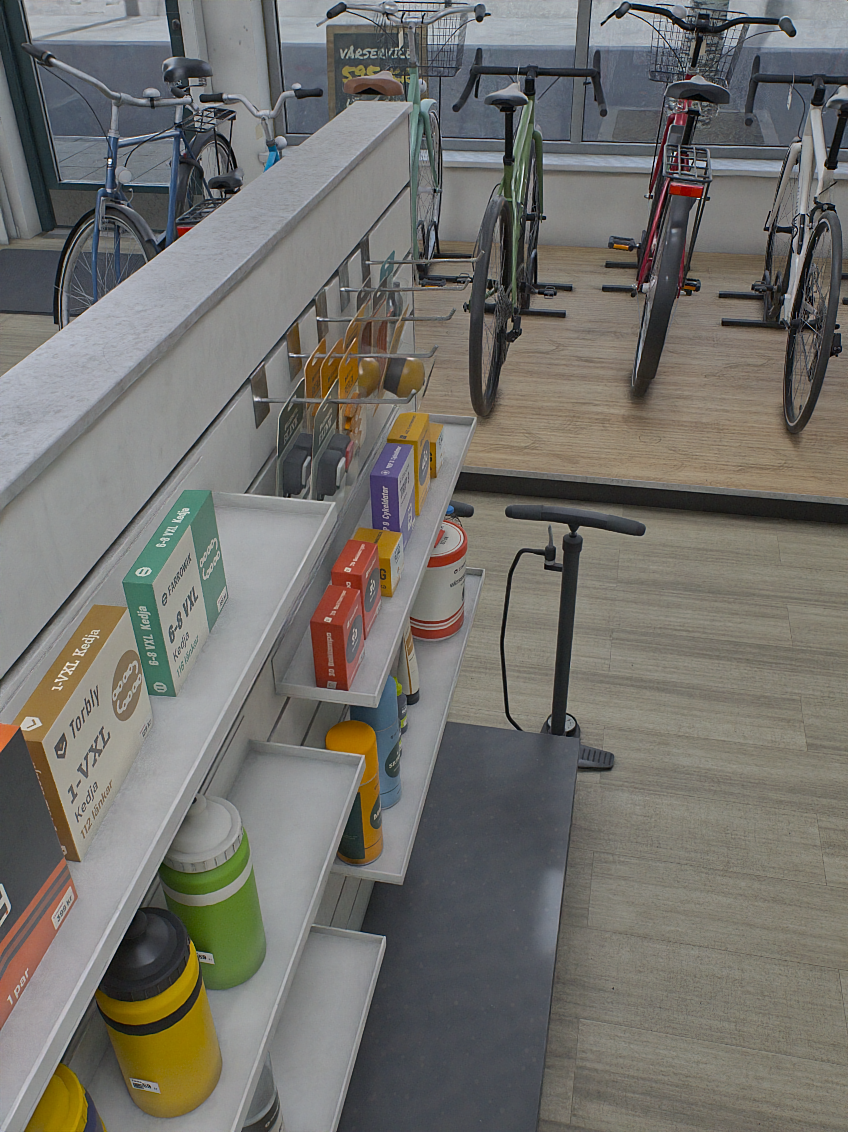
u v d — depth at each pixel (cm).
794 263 353.9
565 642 208.6
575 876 201.1
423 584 164.6
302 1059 112.4
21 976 51.6
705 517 308.3
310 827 99.9
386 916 180.3
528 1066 157.5
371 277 139.5
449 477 155.6
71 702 56.0
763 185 461.1
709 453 320.4
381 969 171.7
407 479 136.0
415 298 437.6
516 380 367.5
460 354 387.6
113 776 62.1
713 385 360.9
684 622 266.6
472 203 492.2
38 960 53.1
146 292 86.1
